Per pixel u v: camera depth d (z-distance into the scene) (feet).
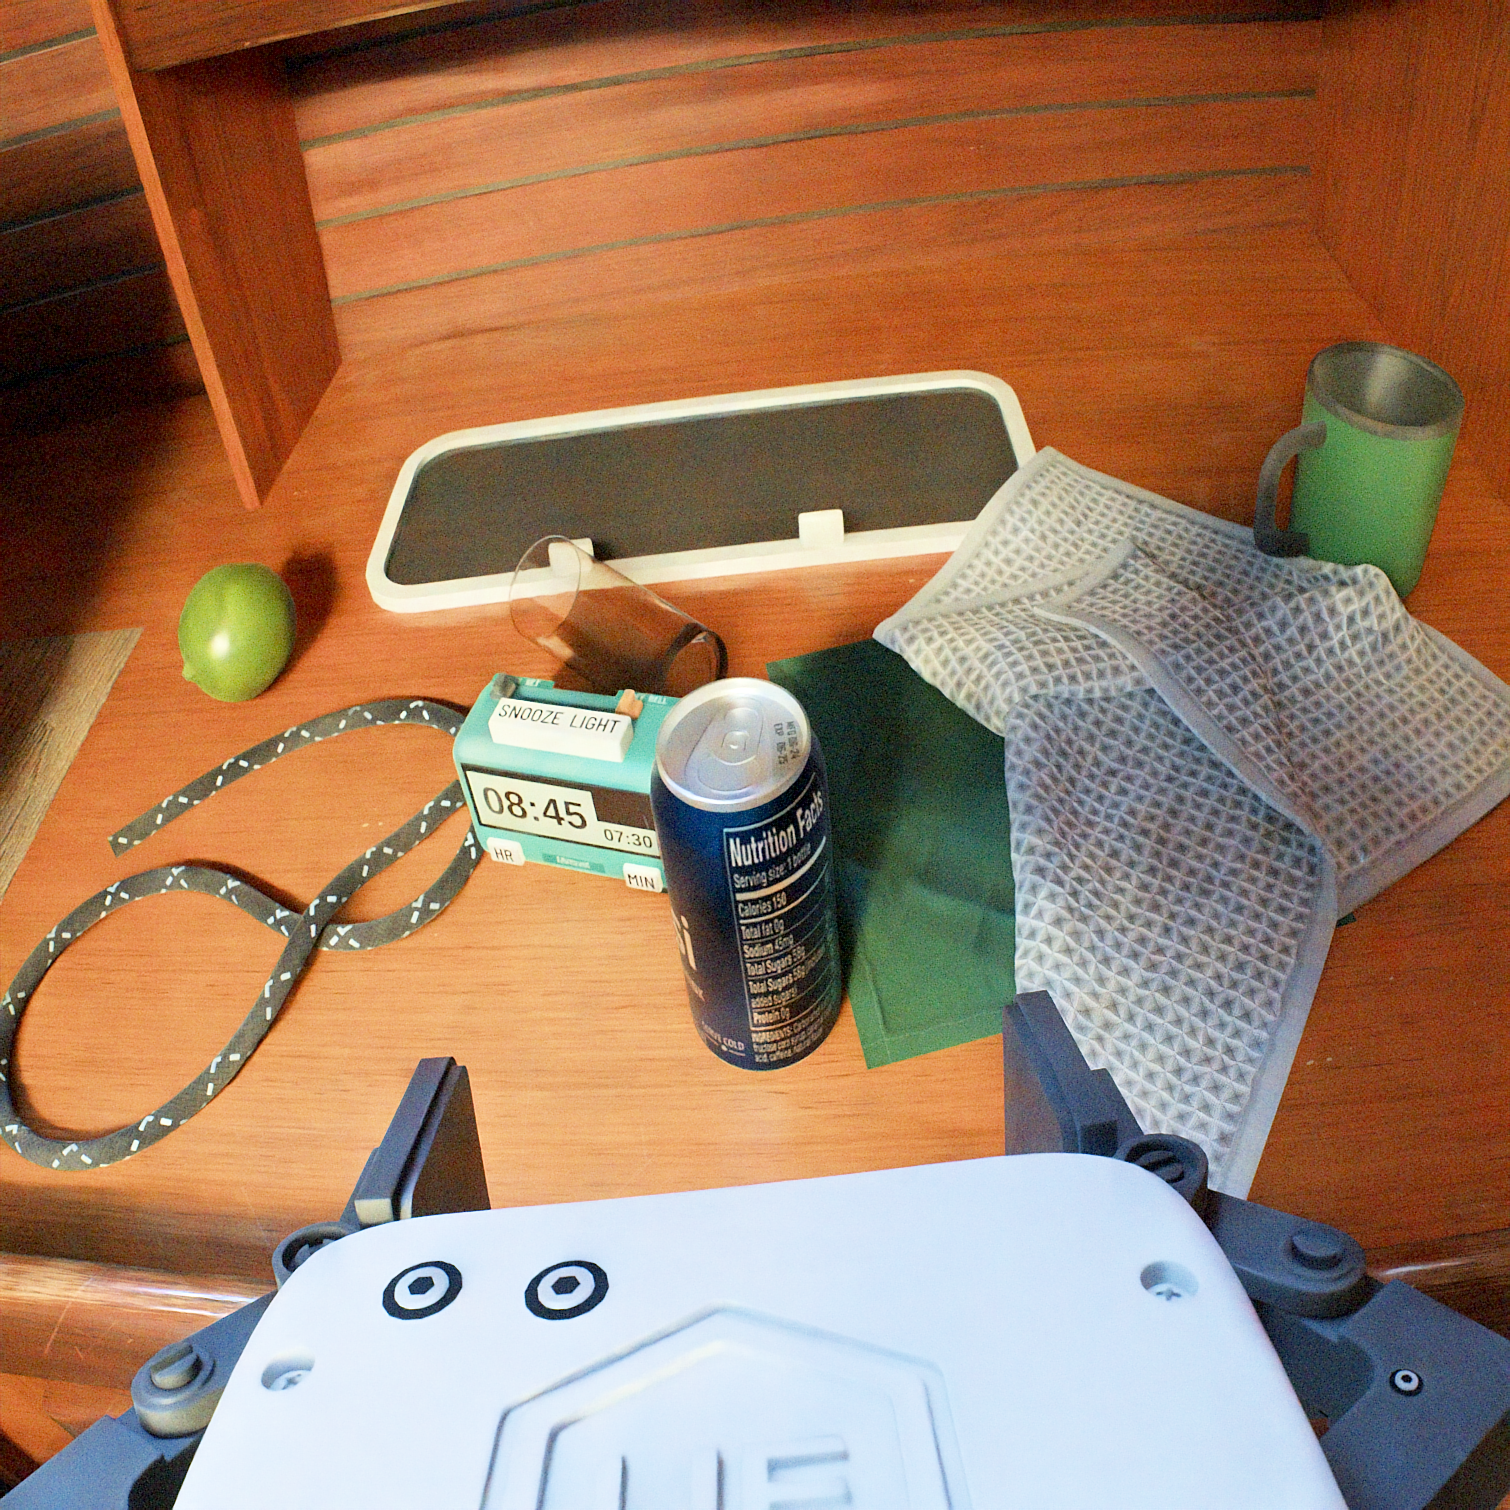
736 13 2.627
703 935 1.296
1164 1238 0.345
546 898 1.666
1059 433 2.343
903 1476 0.271
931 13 2.658
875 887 1.619
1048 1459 0.268
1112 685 1.746
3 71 2.497
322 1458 0.287
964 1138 1.357
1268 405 2.357
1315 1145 1.289
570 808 1.574
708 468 2.374
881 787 1.743
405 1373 0.316
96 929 1.697
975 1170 0.387
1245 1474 0.258
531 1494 0.270
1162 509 2.127
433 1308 0.342
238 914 1.695
